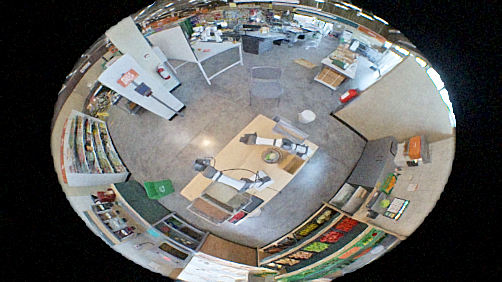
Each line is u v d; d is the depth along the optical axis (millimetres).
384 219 495
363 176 1377
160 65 1384
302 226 1397
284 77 2414
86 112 1361
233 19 3352
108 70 373
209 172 572
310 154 1090
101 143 1458
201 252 701
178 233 1013
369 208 775
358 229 725
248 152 1114
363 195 1185
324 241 777
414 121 630
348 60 1345
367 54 3521
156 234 704
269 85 1771
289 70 2501
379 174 1057
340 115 1928
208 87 2330
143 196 1398
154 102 1419
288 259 641
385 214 499
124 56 410
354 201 1217
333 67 1515
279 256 771
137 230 623
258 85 1764
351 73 1493
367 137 1843
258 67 1503
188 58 1457
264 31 1922
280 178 1044
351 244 411
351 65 1605
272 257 807
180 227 1327
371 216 667
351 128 2013
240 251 1063
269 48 2651
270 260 720
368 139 1863
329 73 1817
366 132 1757
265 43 2290
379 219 583
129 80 697
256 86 1753
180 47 1130
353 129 1991
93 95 1769
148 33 1413
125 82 668
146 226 780
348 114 1747
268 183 1017
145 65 1157
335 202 1554
